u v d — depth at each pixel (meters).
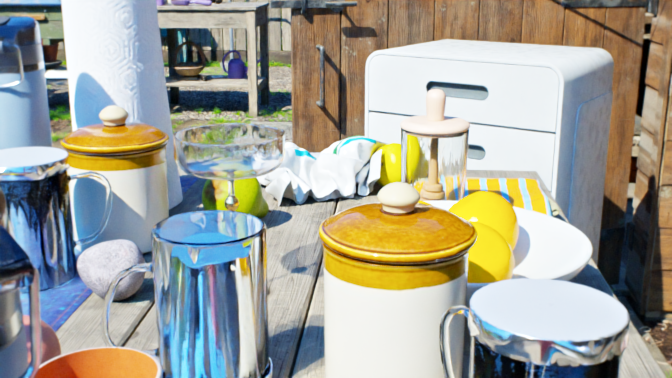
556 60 1.897
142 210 0.919
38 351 0.267
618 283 2.850
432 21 2.425
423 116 0.964
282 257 0.927
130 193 0.906
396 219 0.603
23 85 0.907
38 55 0.921
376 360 0.599
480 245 0.736
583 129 1.997
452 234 0.593
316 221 1.055
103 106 1.011
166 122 1.079
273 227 1.031
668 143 2.482
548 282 0.508
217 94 6.995
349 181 1.140
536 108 1.890
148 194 0.920
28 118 0.918
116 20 0.987
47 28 5.921
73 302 0.803
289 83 7.593
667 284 2.599
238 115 6.029
